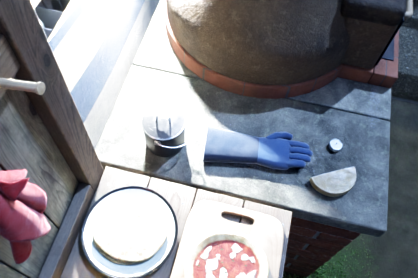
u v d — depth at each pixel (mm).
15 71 631
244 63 1238
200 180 1205
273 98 1358
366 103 1361
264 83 1304
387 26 1182
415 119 2300
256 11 1145
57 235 981
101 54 1351
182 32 1315
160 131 1143
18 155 736
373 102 1364
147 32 1483
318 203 1182
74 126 869
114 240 1003
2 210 585
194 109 1327
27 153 765
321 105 1357
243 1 1143
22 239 650
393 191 2080
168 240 1020
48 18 1341
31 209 669
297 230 1370
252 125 1304
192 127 1293
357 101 1364
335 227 1276
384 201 1192
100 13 1257
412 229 1985
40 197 690
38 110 762
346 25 1214
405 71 2468
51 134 840
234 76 1305
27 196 650
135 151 1245
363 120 1327
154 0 1840
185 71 1402
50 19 1343
